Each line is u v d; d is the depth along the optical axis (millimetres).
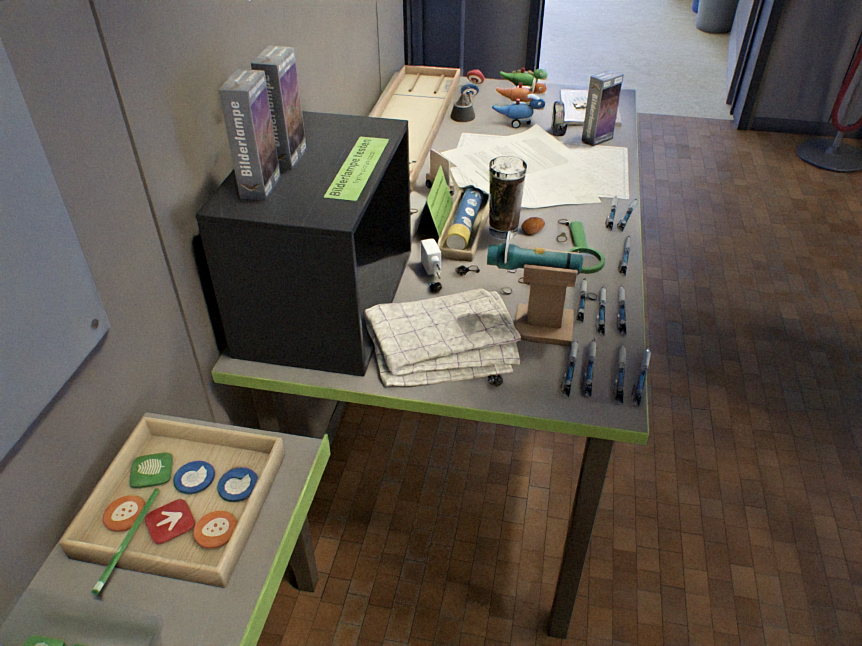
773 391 2177
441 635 1607
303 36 1458
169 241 1047
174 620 801
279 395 1289
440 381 1163
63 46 781
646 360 1190
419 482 1923
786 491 1900
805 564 1739
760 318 2436
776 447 2013
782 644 1591
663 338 2360
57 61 775
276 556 848
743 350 2316
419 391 1151
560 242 1470
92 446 923
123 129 905
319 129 1235
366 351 1205
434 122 1823
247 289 1101
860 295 2531
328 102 1658
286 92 1066
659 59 4219
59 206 782
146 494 923
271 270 1067
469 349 1193
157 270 1024
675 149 3364
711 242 2781
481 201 1547
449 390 1153
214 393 1257
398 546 1777
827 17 3142
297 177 1109
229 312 1140
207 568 811
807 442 2026
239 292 1108
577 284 1364
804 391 2177
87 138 839
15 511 797
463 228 1426
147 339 1021
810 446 2015
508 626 1622
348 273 1043
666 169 3219
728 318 2436
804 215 2928
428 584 1700
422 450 2006
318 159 1153
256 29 1242
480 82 2071
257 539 879
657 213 2940
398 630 1615
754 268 2653
